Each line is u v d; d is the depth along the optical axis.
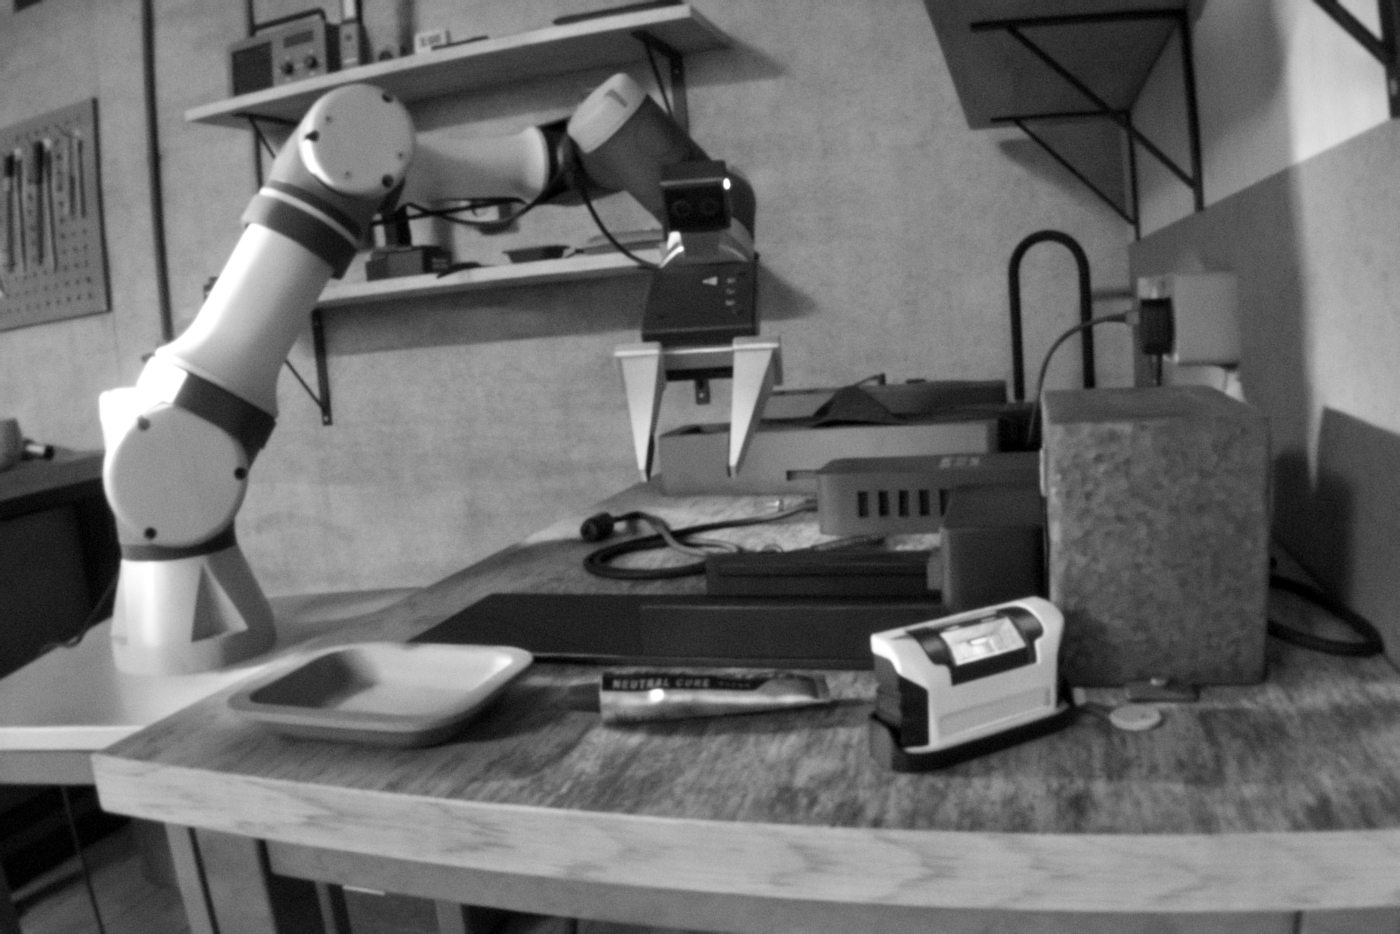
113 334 2.361
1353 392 0.525
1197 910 0.337
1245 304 0.801
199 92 2.185
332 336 2.179
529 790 0.421
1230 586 0.452
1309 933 0.354
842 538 0.782
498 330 2.065
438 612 0.708
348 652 0.565
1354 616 0.510
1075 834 0.346
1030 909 0.354
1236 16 0.719
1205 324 0.841
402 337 2.130
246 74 1.975
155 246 2.255
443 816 0.418
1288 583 0.587
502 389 2.084
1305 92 0.564
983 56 1.131
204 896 1.007
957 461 0.860
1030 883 0.352
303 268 0.683
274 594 2.335
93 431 2.428
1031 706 0.430
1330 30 0.497
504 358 2.072
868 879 0.369
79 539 2.367
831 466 0.885
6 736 0.644
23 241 2.390
